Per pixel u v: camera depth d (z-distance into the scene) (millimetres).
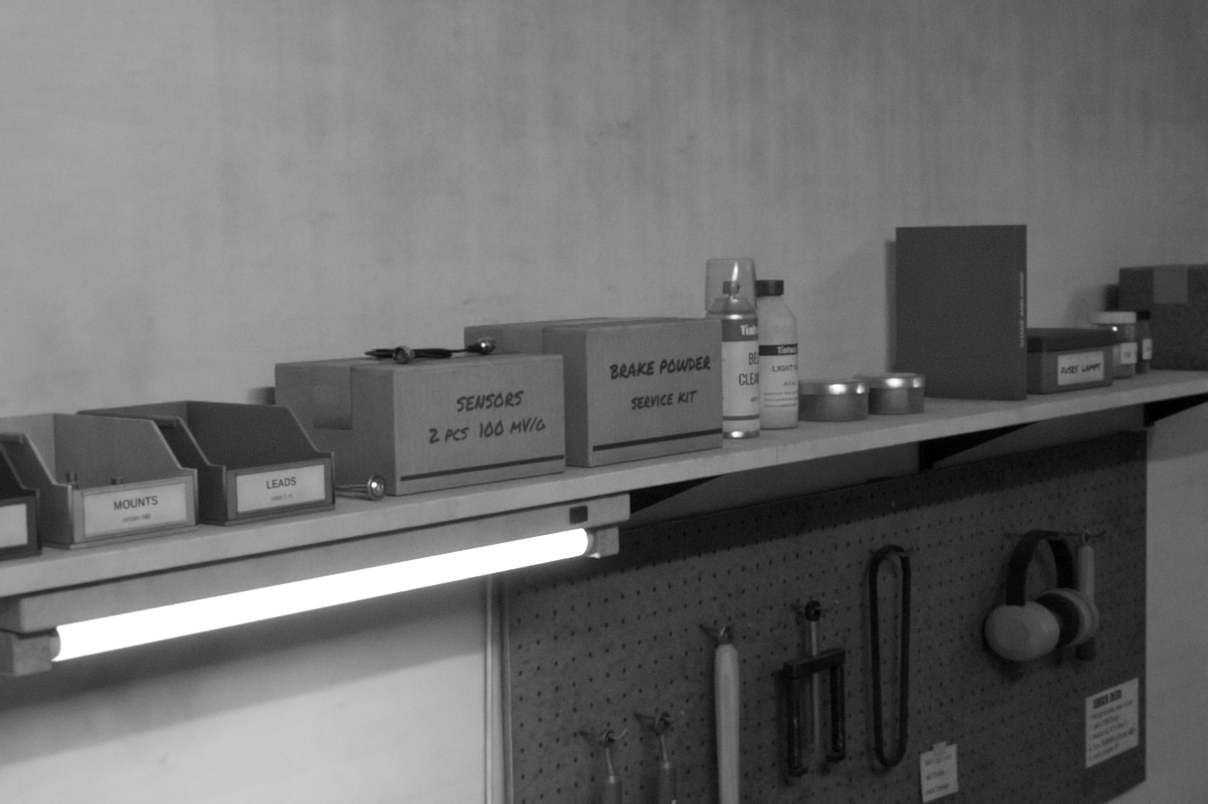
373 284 1782
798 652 2259
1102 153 2816
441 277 1846
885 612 2392
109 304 1572
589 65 1989
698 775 2128
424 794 1857
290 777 1733
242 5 1659
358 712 1790
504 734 1930
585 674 1983
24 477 1337
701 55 2123
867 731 2373
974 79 2546
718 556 2139
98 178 1560
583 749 1985
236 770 1688
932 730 2485
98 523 1323
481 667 1908
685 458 1770
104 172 1564
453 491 1573
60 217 1535
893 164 2412
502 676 1926
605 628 2003
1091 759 2808
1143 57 2900
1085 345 2410
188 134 1623
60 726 1554
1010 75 2614
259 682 1703
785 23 2234
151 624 1362
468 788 1901
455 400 1586
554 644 1946
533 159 1933
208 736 1664
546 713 1941
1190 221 3041
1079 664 2772
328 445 1598
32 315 1520
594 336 1707
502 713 1930
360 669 1790
